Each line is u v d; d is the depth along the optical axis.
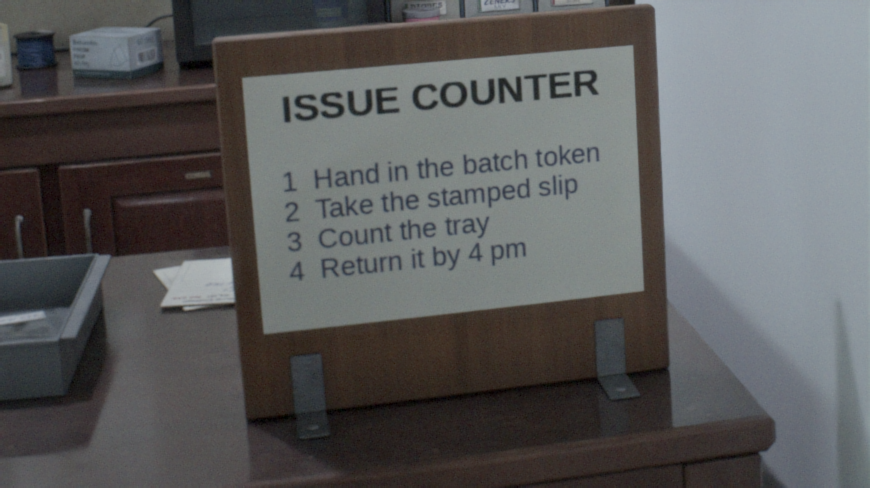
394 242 1.336
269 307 1.318
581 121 1.360
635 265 1.387
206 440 1.291
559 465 1.260
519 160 1.352
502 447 1.261
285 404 1.331
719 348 1.669
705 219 1.685
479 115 1.339
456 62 1.330
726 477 1.300
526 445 1.263
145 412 1.351
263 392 1.326
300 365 1.328
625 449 1.272
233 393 1.388
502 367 1.371
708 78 1.635
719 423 1.294
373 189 1.326
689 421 1.296
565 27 1.348
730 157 1.581
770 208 1.471
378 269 1.335
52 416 1.346
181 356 1.481
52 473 1.234
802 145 1.373
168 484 1.211
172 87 2.965
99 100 2.931
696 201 1.714
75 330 1.403
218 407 1.358
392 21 3.341
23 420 1.339
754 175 1.510
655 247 1.389
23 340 1.380
